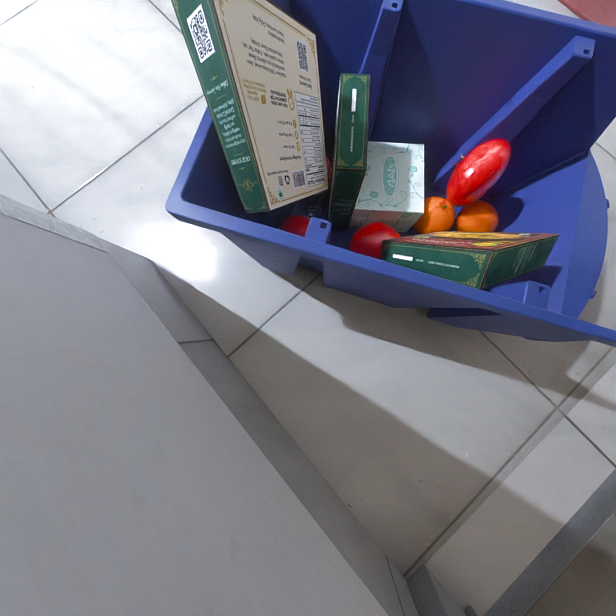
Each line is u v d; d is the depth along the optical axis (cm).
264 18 13.4
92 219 34.9
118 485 10.8
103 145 36.5
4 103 37.7
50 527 8.2
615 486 29.2
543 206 27.1
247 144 14.8
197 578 10.7
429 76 22.9
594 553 28.4
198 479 14.5
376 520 29.1
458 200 27.0
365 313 32.6
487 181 24.2
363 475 29.8
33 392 10.6
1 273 13.5
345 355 31.9
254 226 15.3
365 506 29.3
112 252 26.1
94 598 7.9
